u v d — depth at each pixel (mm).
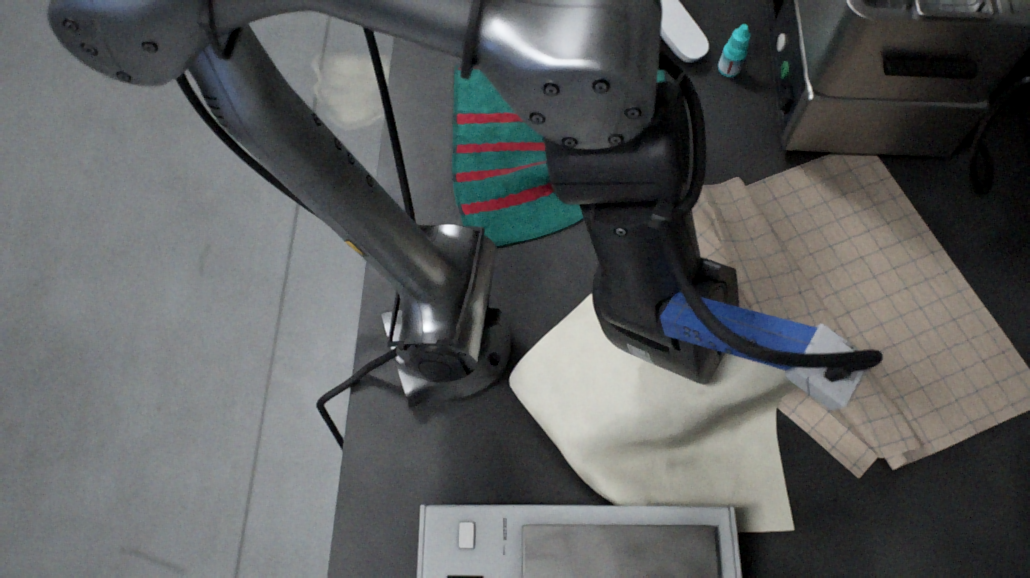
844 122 847
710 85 945
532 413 752
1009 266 855
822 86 806
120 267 1837
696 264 556
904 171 901
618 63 389
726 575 670
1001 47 745
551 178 478
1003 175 901
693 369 606
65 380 1728
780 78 906
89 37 407
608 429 706
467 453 765
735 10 991
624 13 402
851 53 760
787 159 905
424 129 913
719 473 761
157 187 1924
